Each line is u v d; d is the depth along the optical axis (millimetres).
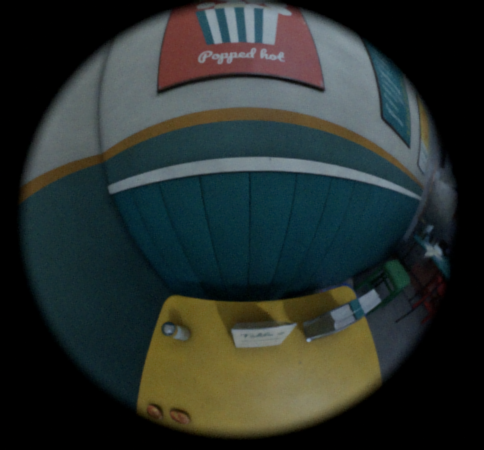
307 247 499
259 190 355
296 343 155
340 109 195
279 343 158
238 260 528
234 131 271
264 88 197
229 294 746
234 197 366
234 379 96
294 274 626
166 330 135
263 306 254
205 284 663
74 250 142
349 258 605
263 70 155
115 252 343
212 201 372
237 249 488
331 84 147
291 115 238
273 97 212
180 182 334
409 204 350
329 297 235
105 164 267
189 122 249
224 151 301
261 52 112
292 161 298
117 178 309
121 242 388
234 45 96
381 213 402
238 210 391
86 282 160
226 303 267
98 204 266
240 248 485
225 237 452
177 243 471
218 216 402
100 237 272
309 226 433
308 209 391
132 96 157
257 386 78
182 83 171
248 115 246
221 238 455
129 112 189
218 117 247
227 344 172
